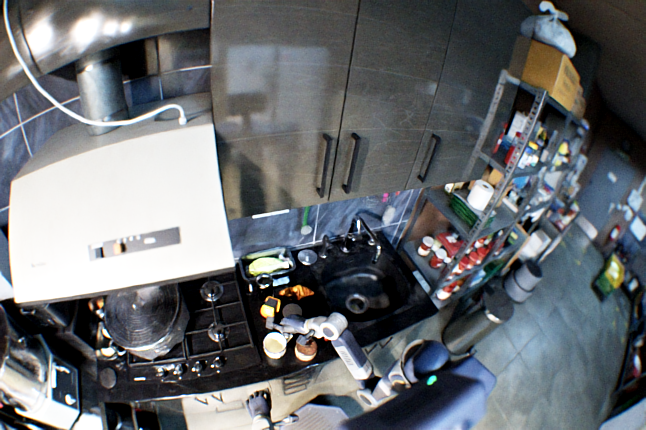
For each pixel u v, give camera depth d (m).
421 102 0.627
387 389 0.567
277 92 0.481
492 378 0.372
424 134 0.714
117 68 0.387
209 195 0.455
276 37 0.398
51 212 0.326
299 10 0.371
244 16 0.346
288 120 0.535
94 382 0.633
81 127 0.485
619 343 1.456
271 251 1.263
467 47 0.534
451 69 0.576
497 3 0.431
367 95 0.560
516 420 1.216
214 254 0.440
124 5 0.227
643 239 1.881
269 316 0.972
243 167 0.572
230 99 0.452
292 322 0.801
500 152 1.091
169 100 0.619
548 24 0.472
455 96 0.650
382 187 0.805
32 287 0.278
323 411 1.239
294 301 1.131
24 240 0.284
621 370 1.100
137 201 0.405
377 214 1.451
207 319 0.991
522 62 0.626
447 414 0.192
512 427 1.175
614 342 1.507
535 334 1.872
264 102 0.485
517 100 1.256
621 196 2.455
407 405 0.233
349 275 1.497
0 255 0.399
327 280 1.425
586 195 3.422
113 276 0.366
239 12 0.337
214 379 0.808
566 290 2.330
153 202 0.416
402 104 0.611
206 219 0.446
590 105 1.904
